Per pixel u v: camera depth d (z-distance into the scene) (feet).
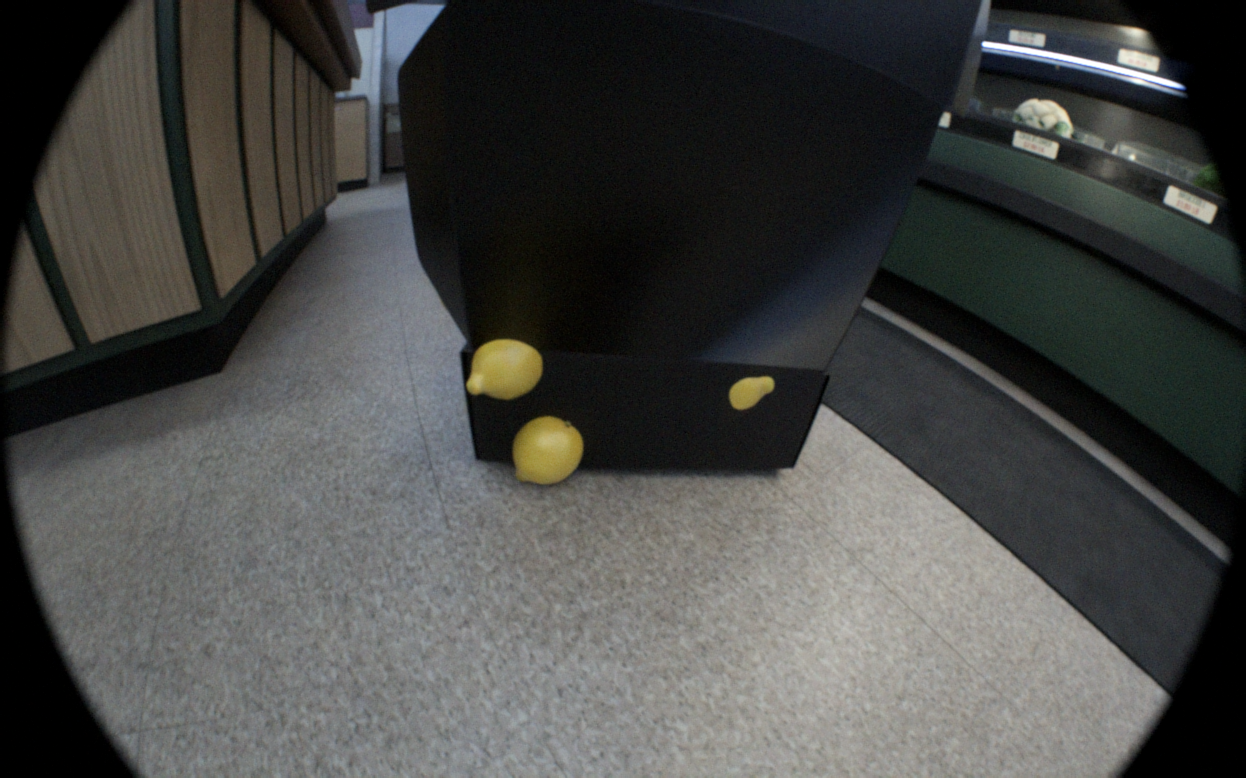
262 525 0.823
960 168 2.141
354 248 3.340
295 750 0.399
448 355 1.759
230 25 0.805
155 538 0.623
